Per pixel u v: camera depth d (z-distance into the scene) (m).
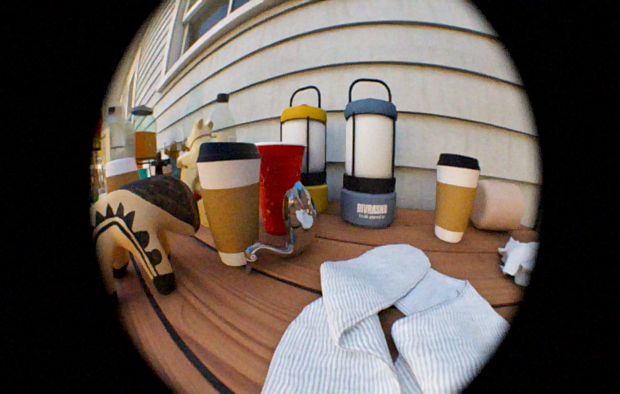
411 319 0.067
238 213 0.124
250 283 0.119
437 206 0.183
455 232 0.159
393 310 0.092
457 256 0.136
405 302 0.093
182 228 0.112
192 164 0.215
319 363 0.059
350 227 0.235
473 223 0.198
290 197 0.140
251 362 0.058
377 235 0.207
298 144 0.186
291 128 0.260
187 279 0.106
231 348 0.063
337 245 0.186
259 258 0.155
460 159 0.143
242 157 0.117
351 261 0.147
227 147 0.110
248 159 0.123
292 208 0.140
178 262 0.124
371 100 0.199
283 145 0.175
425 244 0.173
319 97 0.266
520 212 0.126
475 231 0.184
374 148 0.211
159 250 0.083
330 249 0.178
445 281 0.102
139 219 0.072
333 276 0.112
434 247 0.163
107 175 0.096
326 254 0.168
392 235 0.204
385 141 0.210
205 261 0.136
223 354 0.058
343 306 0.083
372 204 0.218
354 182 0.231
